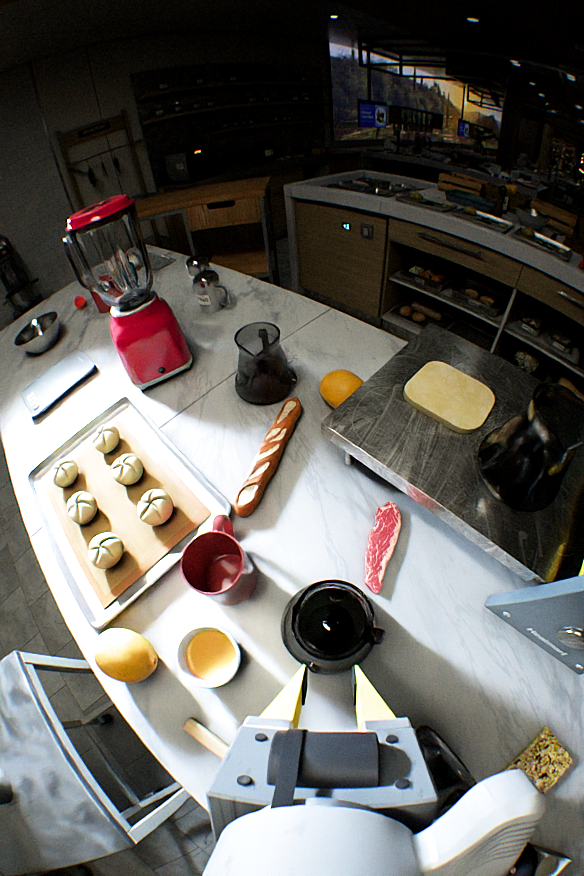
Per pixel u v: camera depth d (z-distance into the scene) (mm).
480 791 52
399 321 2025
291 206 1881
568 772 194
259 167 2546
